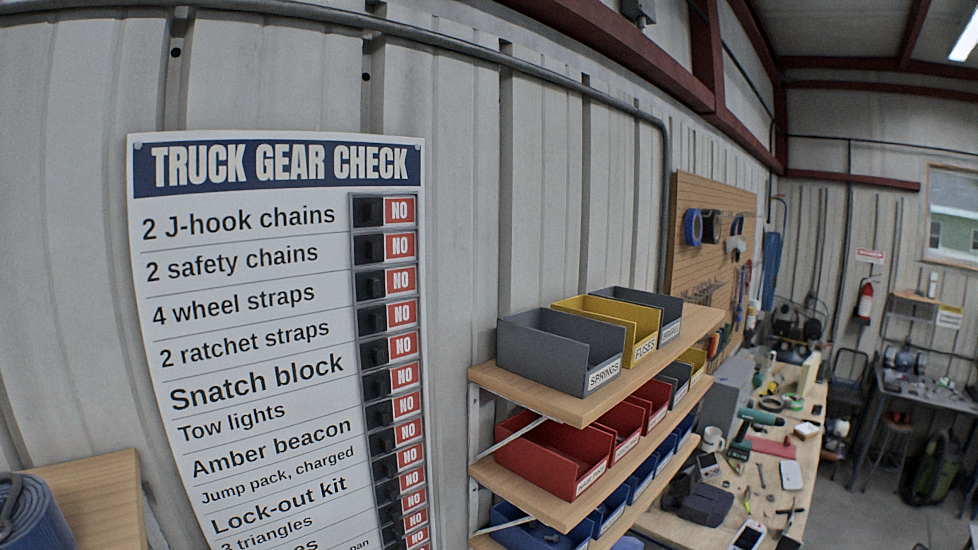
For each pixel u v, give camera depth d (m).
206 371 0.355
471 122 0.558
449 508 0.649
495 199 0.612
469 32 0.528
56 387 0.254
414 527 0.579
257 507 0.402
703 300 1.319
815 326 2.391
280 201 0.387
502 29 0.568
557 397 0.519
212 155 0.331
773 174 2.615
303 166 0.397
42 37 0.192
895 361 2.005
